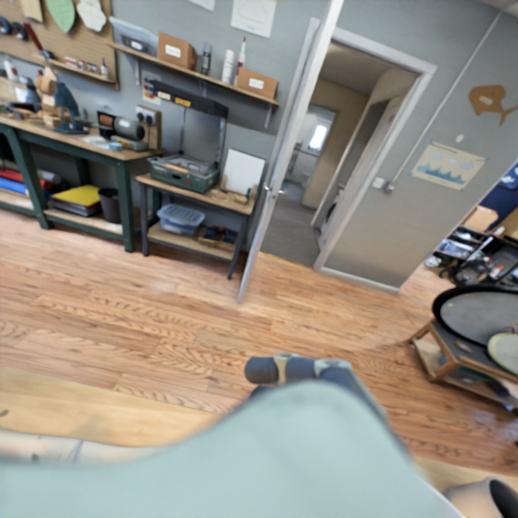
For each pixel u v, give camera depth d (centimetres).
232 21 145.7
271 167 195.8
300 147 679.9
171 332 138.2
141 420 34.3
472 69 148.8
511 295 142.2
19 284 136.1
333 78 360.4
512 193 350.9
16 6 149.6
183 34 152.0
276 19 143.7
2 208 192.6
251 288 198.0
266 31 147.0
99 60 162.3
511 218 363.1
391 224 217.6
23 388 33.5
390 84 244.8
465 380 160.5
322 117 637.3
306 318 185.3
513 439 143.9
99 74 167.2
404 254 235.7
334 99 394.8
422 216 210.1
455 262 406.2
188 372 120.7
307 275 245.8
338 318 197.5
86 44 157.7
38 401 32.8
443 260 393.0
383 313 225.2
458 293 148.7
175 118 181.8
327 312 200.2
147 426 33.9
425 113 164.7
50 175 191.8
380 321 212.0
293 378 7.7
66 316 127.6
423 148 177.9
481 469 121.9
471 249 394.2
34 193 165.8
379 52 147.4
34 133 142.1
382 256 239.7
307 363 7.6
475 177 186.5
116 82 169.1
